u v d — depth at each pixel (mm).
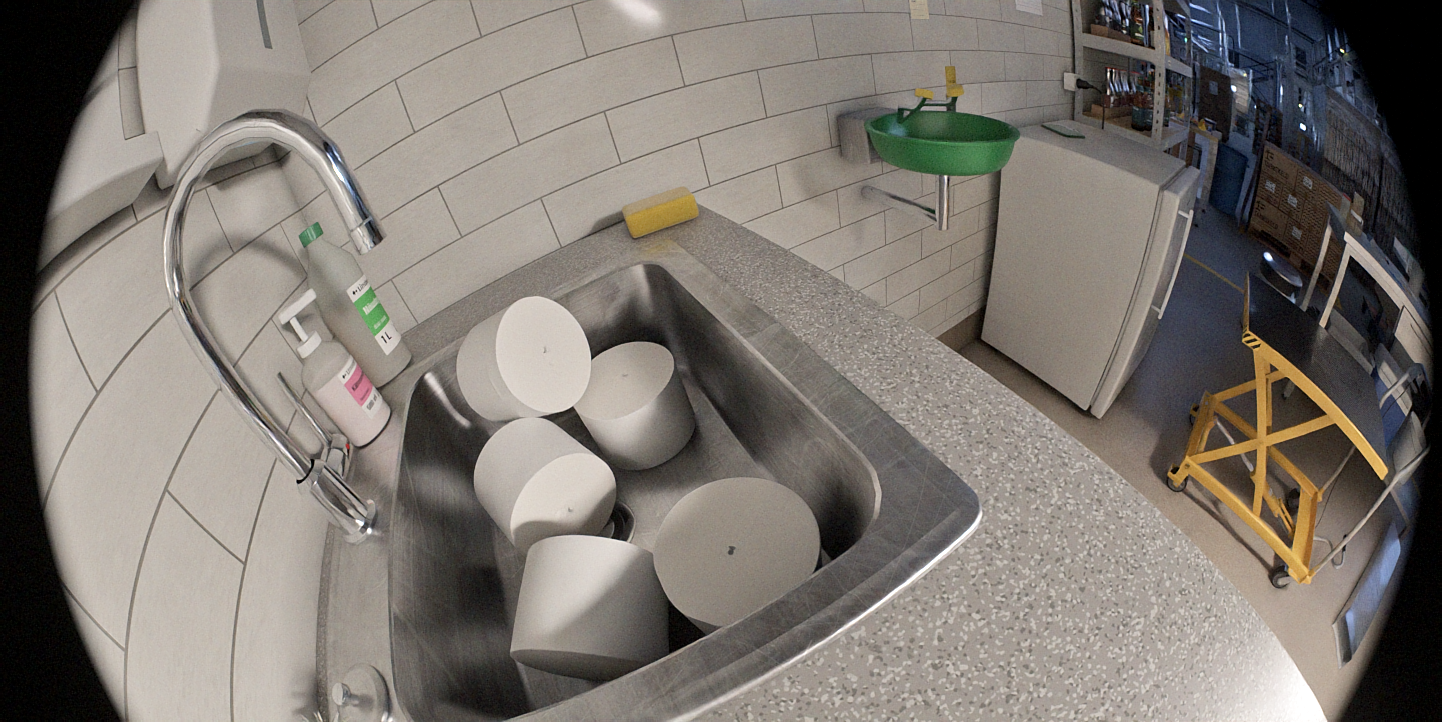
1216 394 861
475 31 448
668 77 637
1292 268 765
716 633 209
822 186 903
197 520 136
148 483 90
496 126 554
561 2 484
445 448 489
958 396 294
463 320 578
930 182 1045
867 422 293
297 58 257
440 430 498
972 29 819
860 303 400
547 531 403
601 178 687
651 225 626
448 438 510
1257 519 544
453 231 607
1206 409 909
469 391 435
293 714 133
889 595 202
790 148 818
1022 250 1176
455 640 290
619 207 731
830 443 309
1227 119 3562
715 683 185
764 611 213
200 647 80
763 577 301
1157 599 142
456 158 548
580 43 539
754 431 474
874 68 788
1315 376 328
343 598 245
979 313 1523
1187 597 131
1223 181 1845
